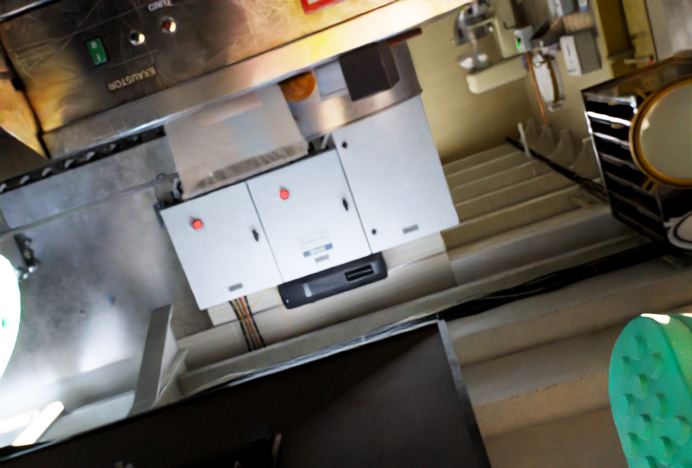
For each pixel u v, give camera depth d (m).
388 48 1.199
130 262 4.041
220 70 1.015
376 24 0.986
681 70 3.242
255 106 1.269
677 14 3.388
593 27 4.555
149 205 3.951
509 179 6.002
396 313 3.784
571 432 2.474
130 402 4.010
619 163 3.391
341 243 3.716
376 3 0.994
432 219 3.655
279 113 1.828
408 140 3.563
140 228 3.988
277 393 2.701
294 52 1.002
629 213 3.583
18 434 4.098
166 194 3.931
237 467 2.424
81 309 4.128
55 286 4.104
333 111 1.801
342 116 1.806
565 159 5.935
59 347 4.196
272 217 3.705
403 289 3.981
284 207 3.688
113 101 1.051
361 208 3.663
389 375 2.502
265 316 4.073
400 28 0.986
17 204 3.997
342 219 3.684
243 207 3.701
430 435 1.967
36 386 4.263
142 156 3.885
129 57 1.034
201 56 1.027
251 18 1.009
